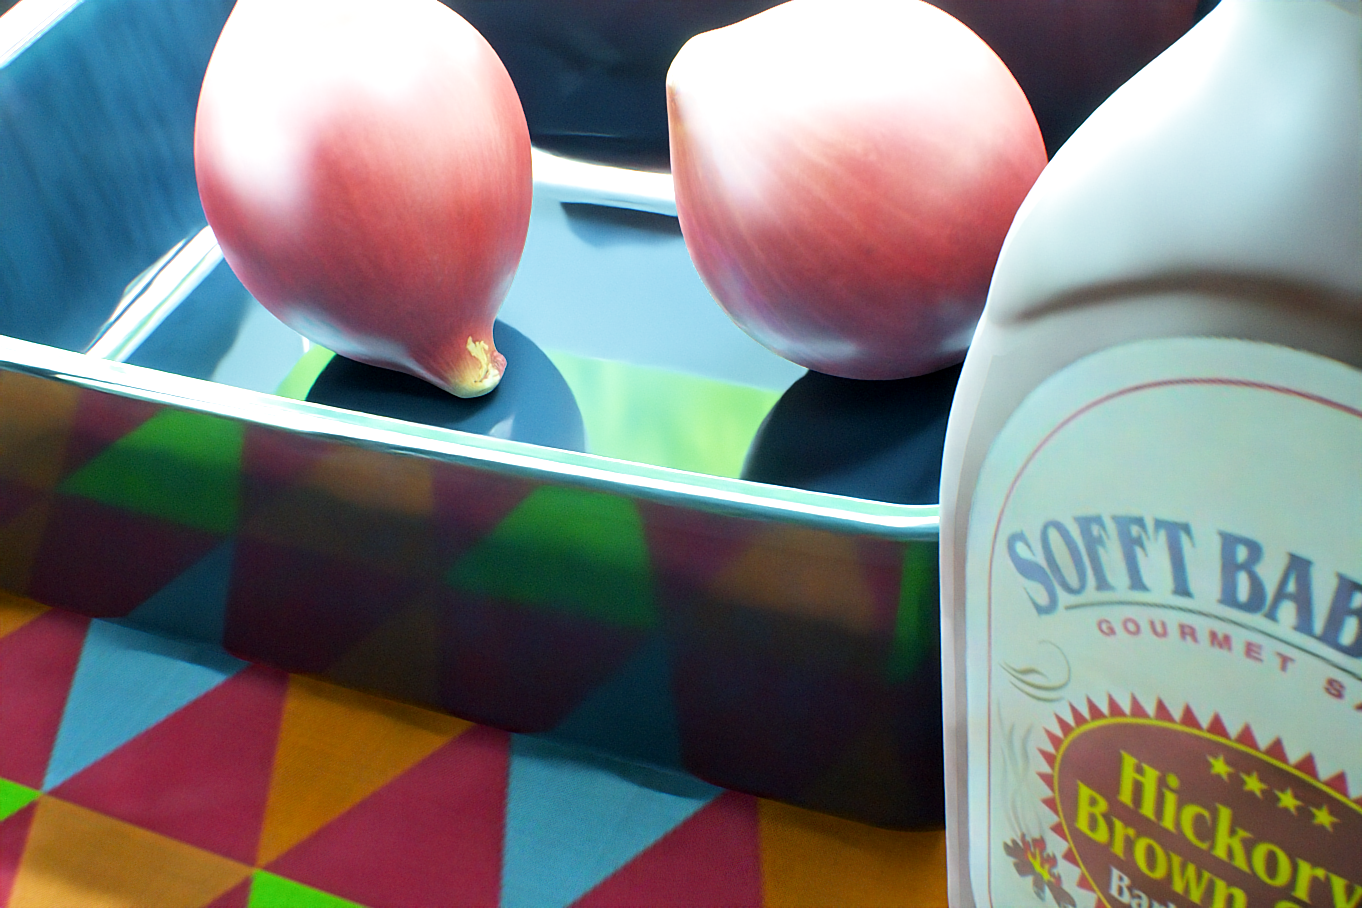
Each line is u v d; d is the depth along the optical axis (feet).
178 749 1.234
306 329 1.359
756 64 1.191
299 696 1.254
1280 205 0.612
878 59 1.181
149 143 1.547
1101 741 0.764
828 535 0.941
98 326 1.504
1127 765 0.758
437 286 1.325
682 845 1.122
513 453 1.004
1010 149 1.202
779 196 1.179
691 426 1.341
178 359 1.485
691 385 1.374
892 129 1.167
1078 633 0.748
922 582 0.942
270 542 1.134
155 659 1.298
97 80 1.494
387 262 1.303
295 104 1.284
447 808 1.168
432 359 1.363
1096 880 0.807
